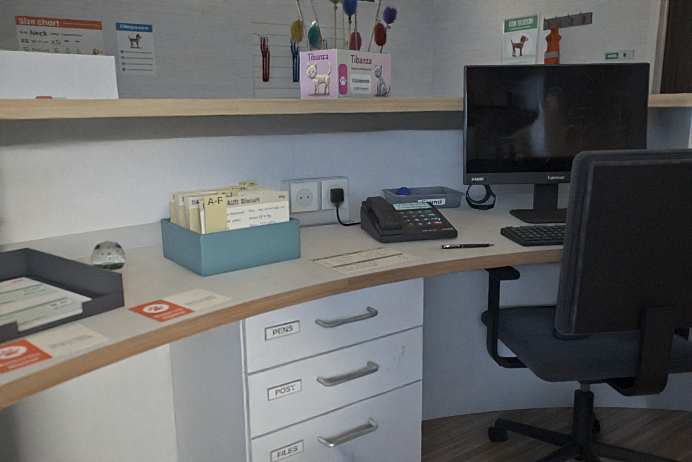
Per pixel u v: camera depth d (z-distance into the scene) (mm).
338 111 1658
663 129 2119
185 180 1814
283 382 1156
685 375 2069
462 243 1455
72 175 1608
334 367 1221
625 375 1432
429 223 1521
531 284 2018
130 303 1040
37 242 1530
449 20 6522
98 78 1601
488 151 1709
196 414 1412
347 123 2040
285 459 1190
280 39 5714
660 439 1918
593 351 1483
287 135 1962
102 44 4856
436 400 2043
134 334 897
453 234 1497
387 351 1297
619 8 4904
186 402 1471
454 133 2158
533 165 1720
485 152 1709
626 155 1255
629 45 4872
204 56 5346
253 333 1100
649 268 1309
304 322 1160
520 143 1711
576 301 1310
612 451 1674
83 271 1078
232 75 5522
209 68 5390
